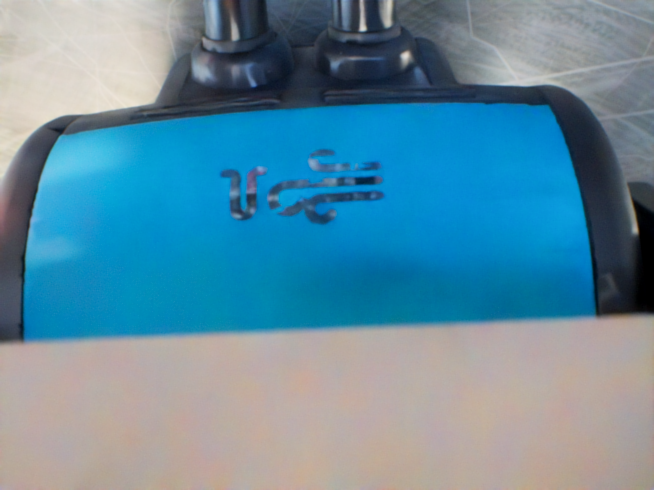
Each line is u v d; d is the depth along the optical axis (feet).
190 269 0.253
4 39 0.445
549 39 0.450
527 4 0.437
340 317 0.248
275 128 0.282
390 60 0.323
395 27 0.326
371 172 0.264
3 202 0.272
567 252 0.252
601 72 0.463
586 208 0.258
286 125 0.283
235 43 0.322
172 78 0.345
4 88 0.464
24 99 0.469
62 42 0.447
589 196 0.259
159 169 0.272
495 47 0.453
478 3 0.437
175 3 0.435
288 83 0.328
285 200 0.259
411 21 0.443
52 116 0.477
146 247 0.256
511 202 0.257
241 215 0.258
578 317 0.249
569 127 0.279
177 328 0.250
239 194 0.262
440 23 0.444
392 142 0.272
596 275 0.252
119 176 0.272
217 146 0.277
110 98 0.470
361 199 0.258
